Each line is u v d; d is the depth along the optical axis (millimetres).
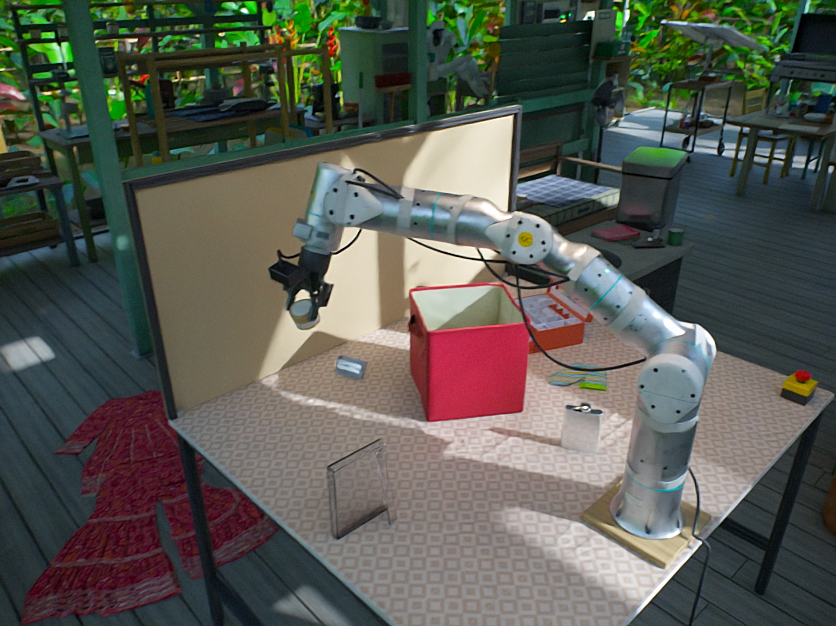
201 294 1845
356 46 6286
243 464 1724
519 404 1908
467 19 9330
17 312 4310
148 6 5199
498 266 2739
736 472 1697
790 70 8471
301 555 2525
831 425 3244
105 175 3359
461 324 2063
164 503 2765
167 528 2646
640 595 1364
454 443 1801
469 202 1411
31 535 2759
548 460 1739
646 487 1443
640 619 2276
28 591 2377
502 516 1561
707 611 2304
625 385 2052
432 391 1833
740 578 2429
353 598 2353
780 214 6036
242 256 1896
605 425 1872
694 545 1482
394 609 1334
